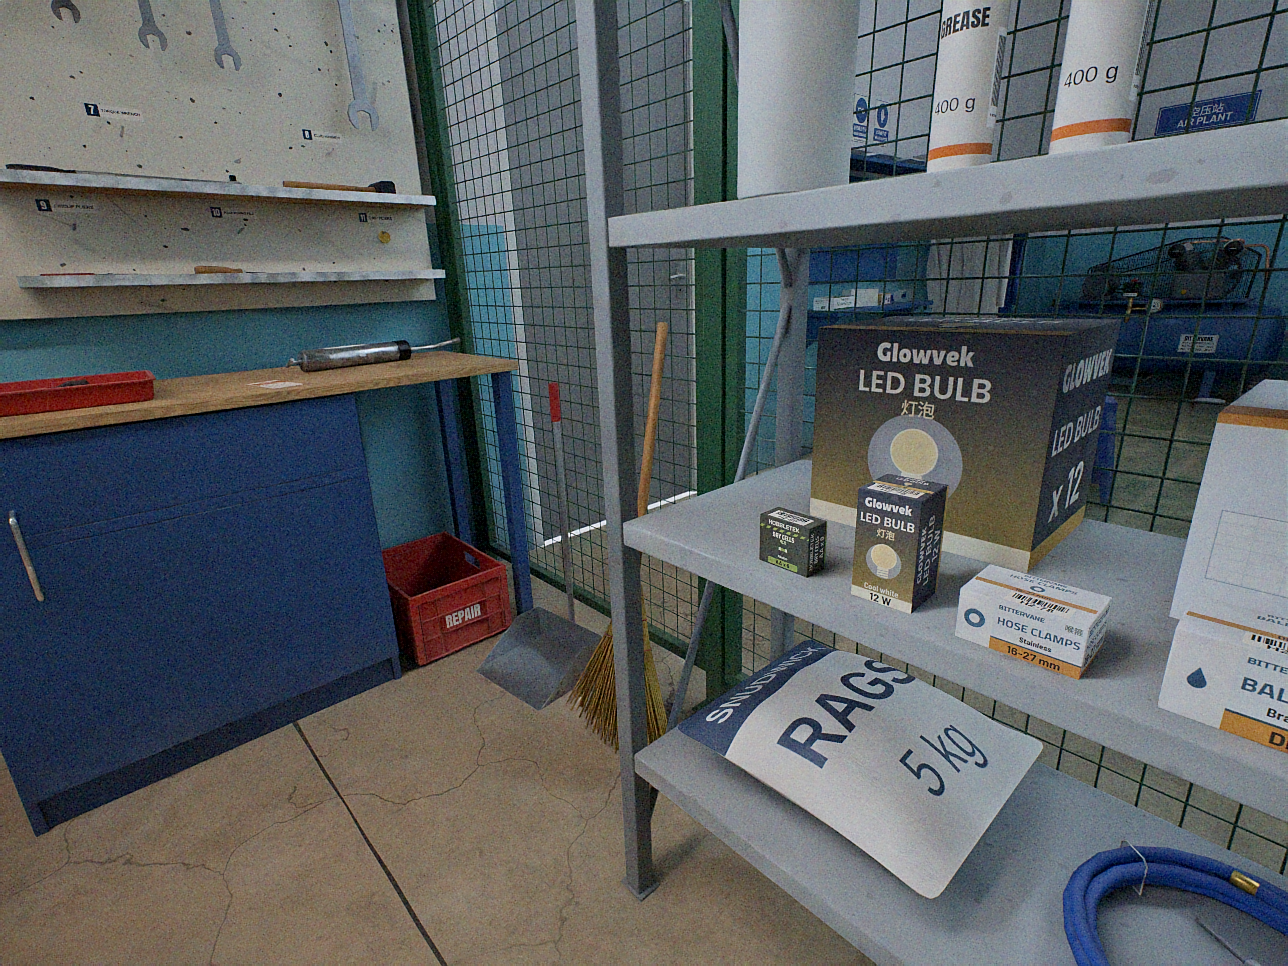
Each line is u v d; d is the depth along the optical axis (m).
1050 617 0.539
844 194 0.561
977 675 0.574
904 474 0.797
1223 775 0.458
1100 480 2.810
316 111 1.735
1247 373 4.476
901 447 0.792
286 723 1.602
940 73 0.563
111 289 1.532
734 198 1.197
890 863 0.748
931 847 0.757
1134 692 0.519
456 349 2.132
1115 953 0.721
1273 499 0.551
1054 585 0.588
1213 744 0.463
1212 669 0.471
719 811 0.922
